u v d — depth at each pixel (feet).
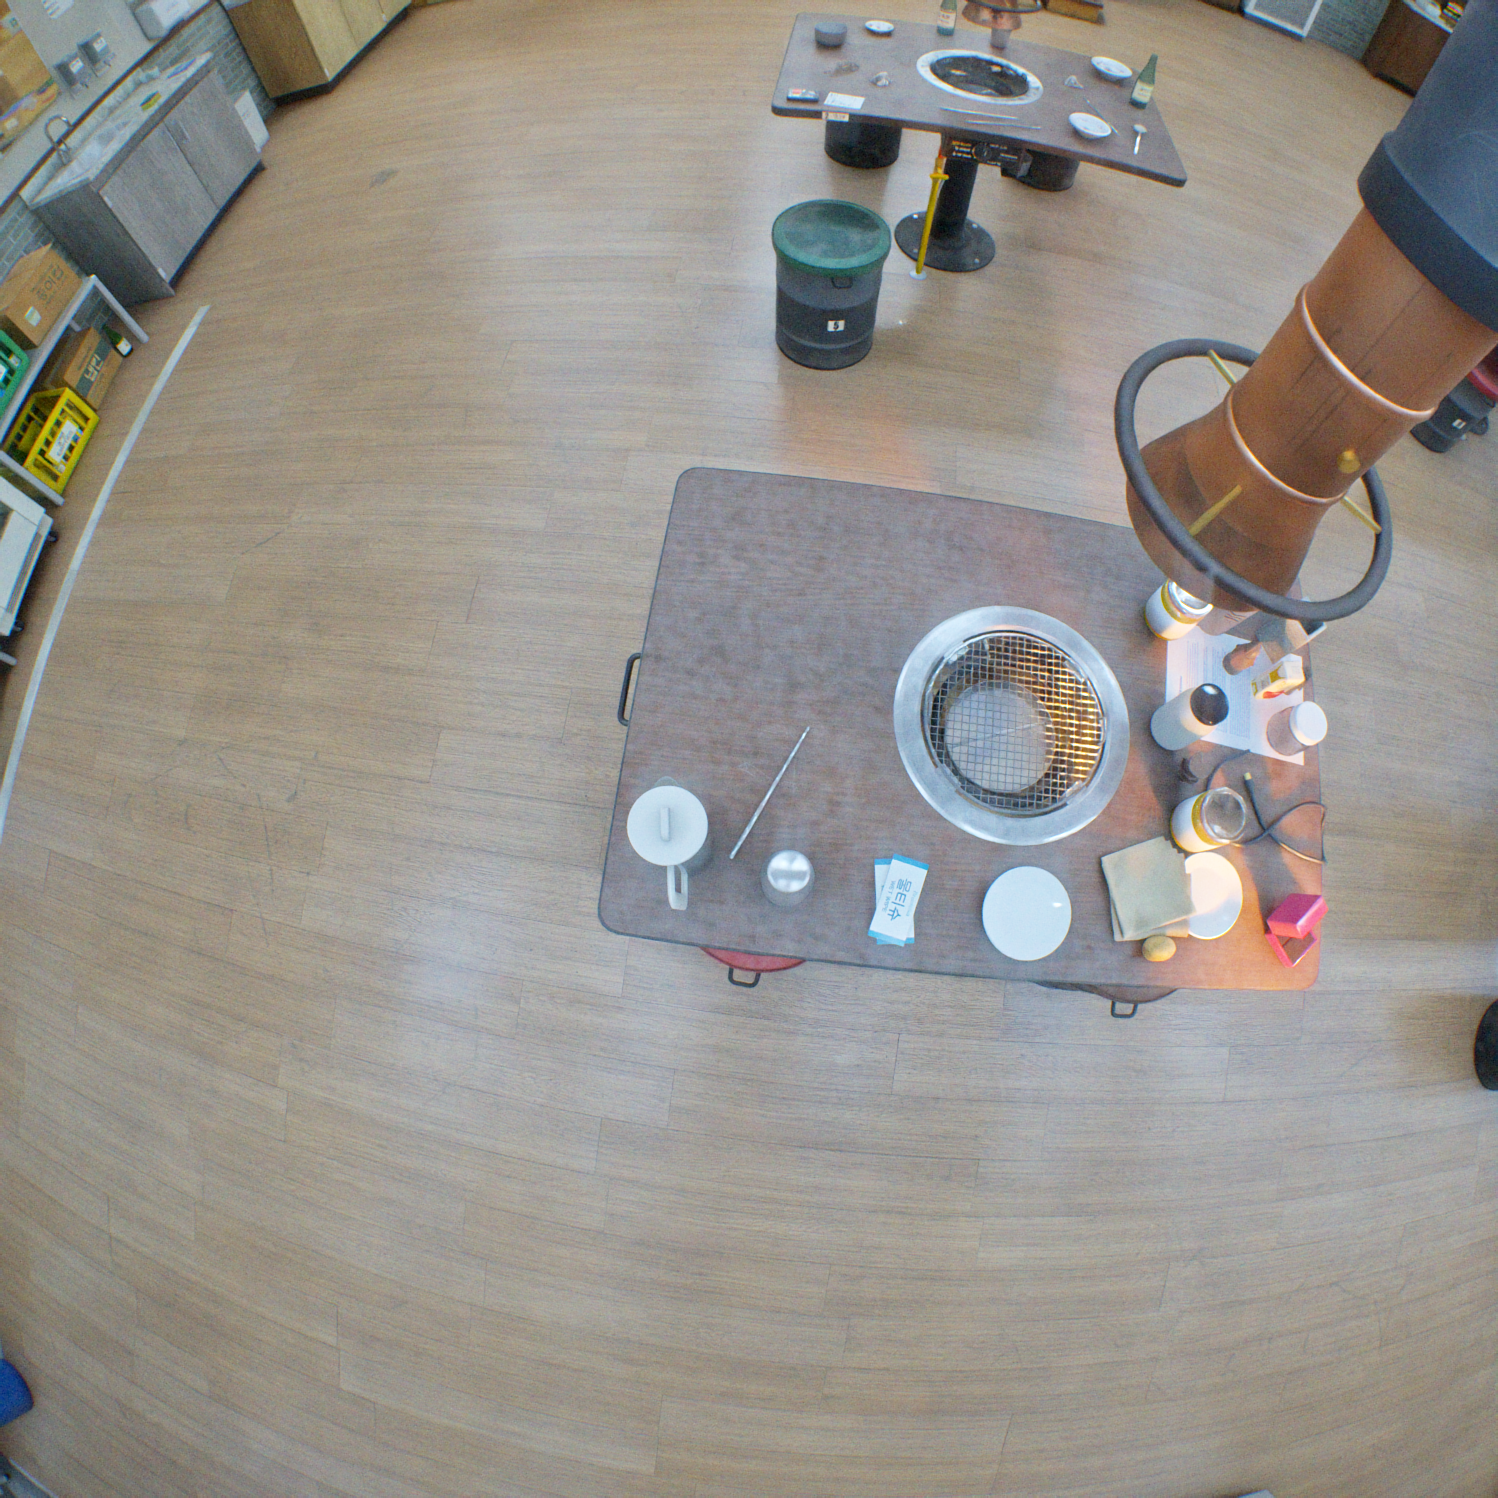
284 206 8.578
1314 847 3.598
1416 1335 4.476
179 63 6.963
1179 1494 4.265
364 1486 4.405
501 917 5.903
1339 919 5.735
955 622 3.942
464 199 8.261
